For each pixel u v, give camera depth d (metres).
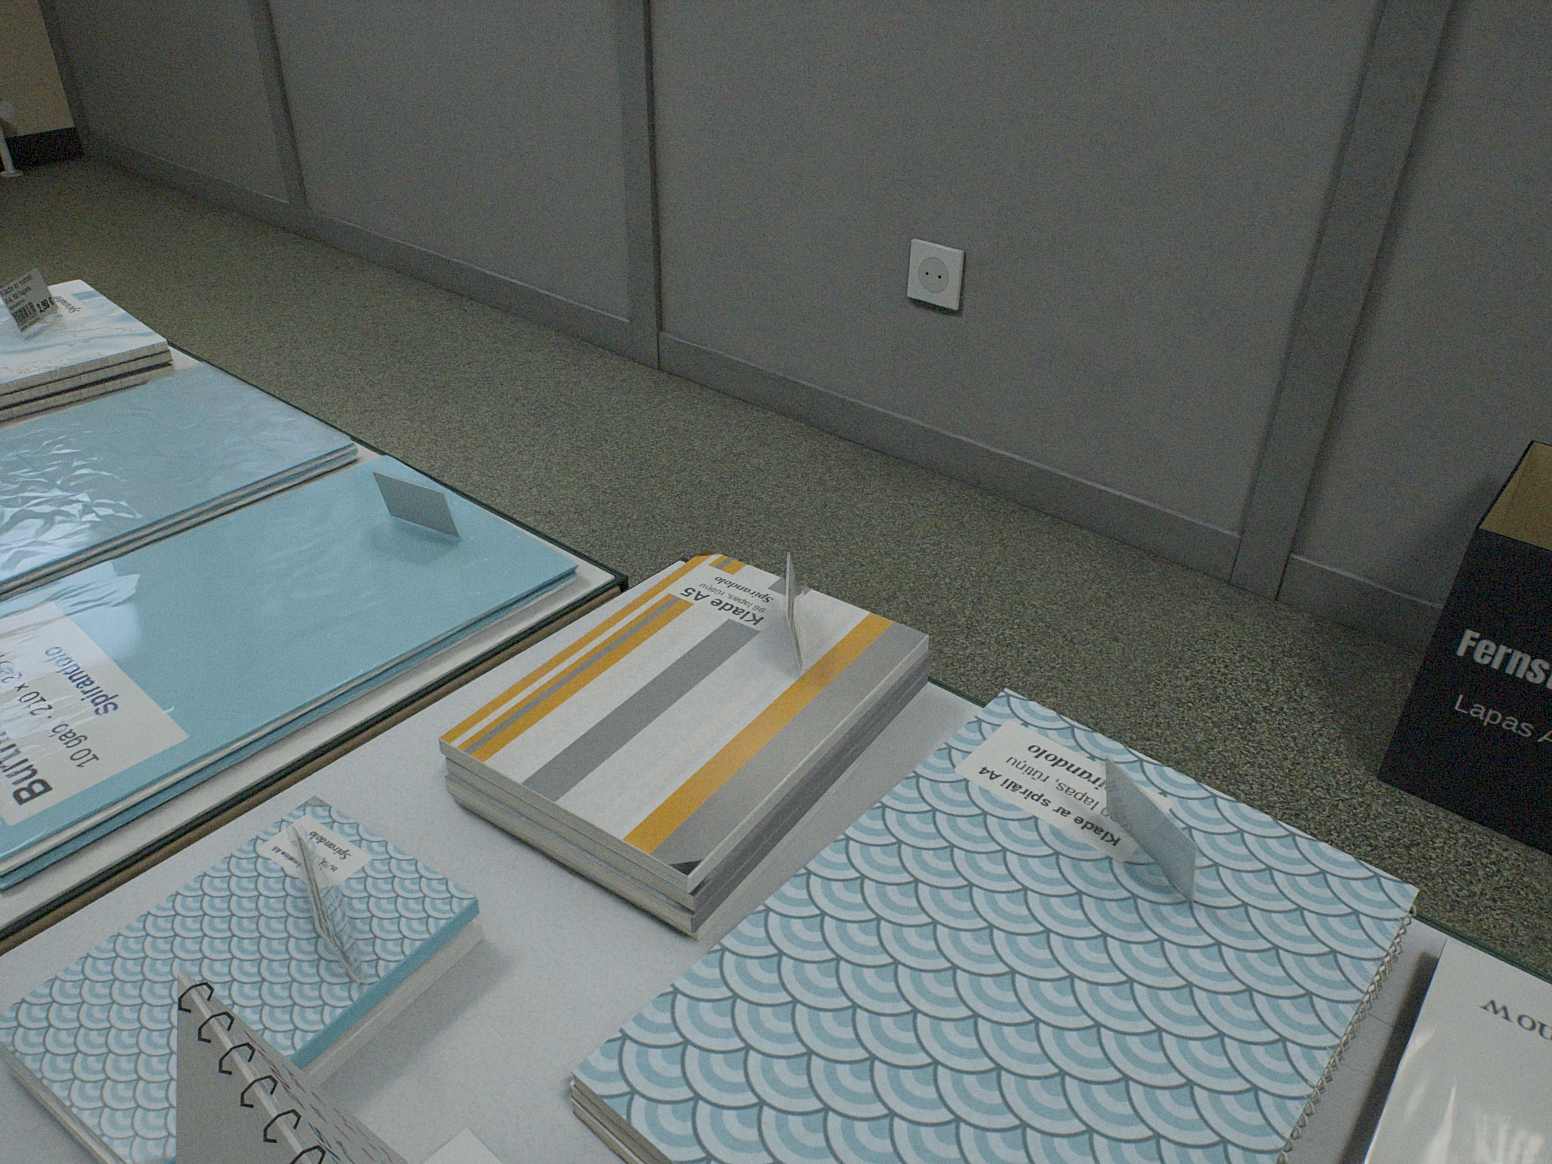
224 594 0.703
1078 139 1.447
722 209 1.867
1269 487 1.463
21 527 0.761
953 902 0.495
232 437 0.874
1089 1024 0.446
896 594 1.523
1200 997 0.457
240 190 2.803
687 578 0.678
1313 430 1.397
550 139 2.053
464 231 2.322
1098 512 1.643
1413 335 1.296
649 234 1.975
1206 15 1.294
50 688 0.627
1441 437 1.321
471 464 1.798
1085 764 0.568
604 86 1.918
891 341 1.762
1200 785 0.557
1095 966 0.469
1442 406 1.307
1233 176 1.348
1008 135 1.504
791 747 0.559
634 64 1.838
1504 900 1.109
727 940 0.476
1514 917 1.092
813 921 0.485
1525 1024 0.465
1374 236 1.266
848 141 1.662
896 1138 0.407
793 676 0.604
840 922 0.485
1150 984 0.462
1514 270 1.208
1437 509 1.357
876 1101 0.418
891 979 0.462
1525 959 1.052
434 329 2.249
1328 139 1.268
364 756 0.607
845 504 1.715
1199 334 1.453
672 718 0.575
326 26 2.331
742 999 0.453
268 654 0.655
